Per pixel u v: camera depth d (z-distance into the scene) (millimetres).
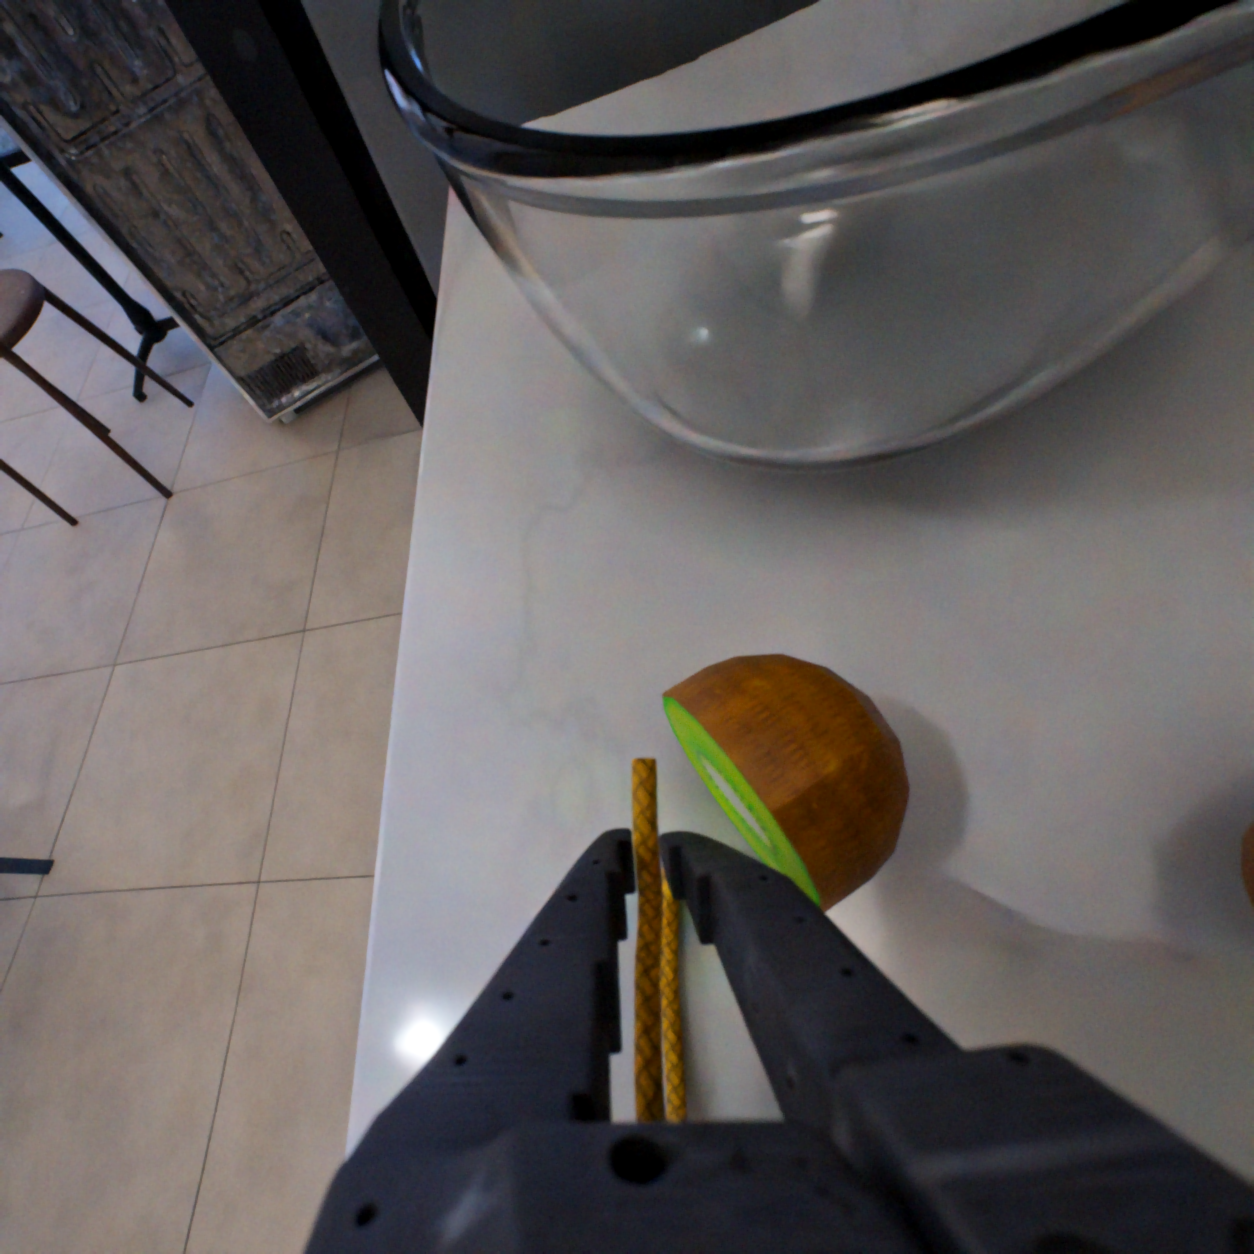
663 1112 88
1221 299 175
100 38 1173
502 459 230
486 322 268
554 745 178
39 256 2866
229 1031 1126
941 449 181
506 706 187
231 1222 998
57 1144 1134
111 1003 1219
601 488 211
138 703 1542
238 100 344
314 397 1813
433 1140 51
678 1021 138
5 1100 1199
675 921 146
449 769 184
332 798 1265
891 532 175
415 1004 159
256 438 1858
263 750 1367
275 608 1537
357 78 336
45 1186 1109
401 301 440
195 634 1583
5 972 1321
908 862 141
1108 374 176
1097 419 171
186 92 1252
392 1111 56
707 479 200
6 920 1378
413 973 163
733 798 129
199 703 1482
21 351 2538
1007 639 154
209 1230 1003
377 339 466
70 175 1282
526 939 81
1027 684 149
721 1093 133
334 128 363
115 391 2212
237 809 1322
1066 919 129
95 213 1342
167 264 1434
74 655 1685
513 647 195
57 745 1560
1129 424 168
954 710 151
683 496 200
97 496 1973
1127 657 145
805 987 68
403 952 166
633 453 214
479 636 201
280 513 1682
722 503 195
